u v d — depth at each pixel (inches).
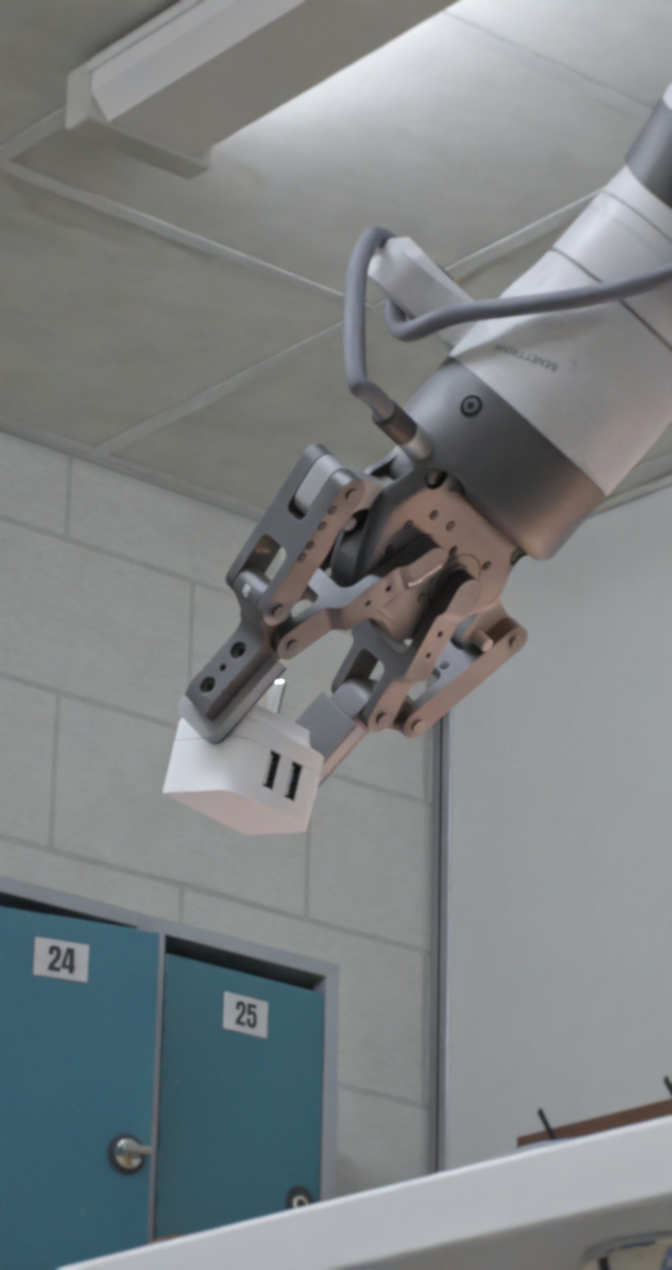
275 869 210.32
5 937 173.81
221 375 199.05
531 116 172.75
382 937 214.16
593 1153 44.47
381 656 53.43
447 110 172.42
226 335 194.59
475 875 215.03
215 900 206.89
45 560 205.56
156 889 204.40
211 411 203.26
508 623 54.33
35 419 204.82
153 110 164.78
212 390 200.42
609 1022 203.28
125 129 166.42
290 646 51.54
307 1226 48.26
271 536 51.14
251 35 158.74
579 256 51.75
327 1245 47.86
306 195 180.30
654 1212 43.94
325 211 181.75
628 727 208.02
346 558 52.05
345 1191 207.34
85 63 166.40
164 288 189.80
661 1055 199.52
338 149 176.05
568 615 214.39
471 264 186.16
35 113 173.69
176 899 205.12
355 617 51.78
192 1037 180.04
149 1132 173.84
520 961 210.16
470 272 187.31
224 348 196.02
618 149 175.41
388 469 51.82
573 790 210.28
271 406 202.47
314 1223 48.17
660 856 203.41
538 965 208.90
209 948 182.64
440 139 174.93
